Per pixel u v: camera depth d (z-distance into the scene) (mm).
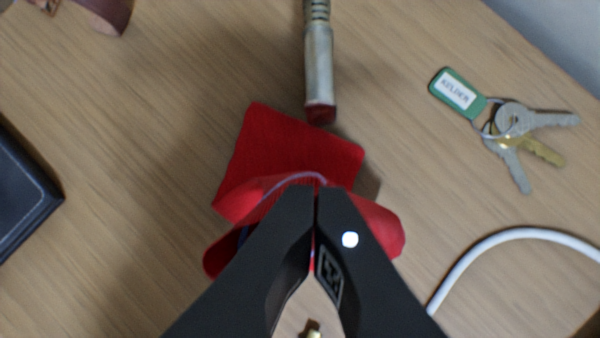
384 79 294
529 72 286
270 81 301
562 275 272
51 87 314
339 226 133
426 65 292
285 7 305
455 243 280
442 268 279
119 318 294
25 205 289
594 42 266
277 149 286
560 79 284
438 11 295
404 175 287
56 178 307
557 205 276
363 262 122
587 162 277
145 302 294
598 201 275
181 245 295
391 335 103
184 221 296
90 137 308
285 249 125
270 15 305
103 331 294
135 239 298
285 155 286
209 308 108
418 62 293
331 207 141
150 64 309
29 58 318
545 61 286
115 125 307
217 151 299
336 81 297
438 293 273
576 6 255
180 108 304
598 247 272
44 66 316
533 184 279
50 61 316
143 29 312
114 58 312
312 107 240
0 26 323
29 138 312
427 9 296
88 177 305
